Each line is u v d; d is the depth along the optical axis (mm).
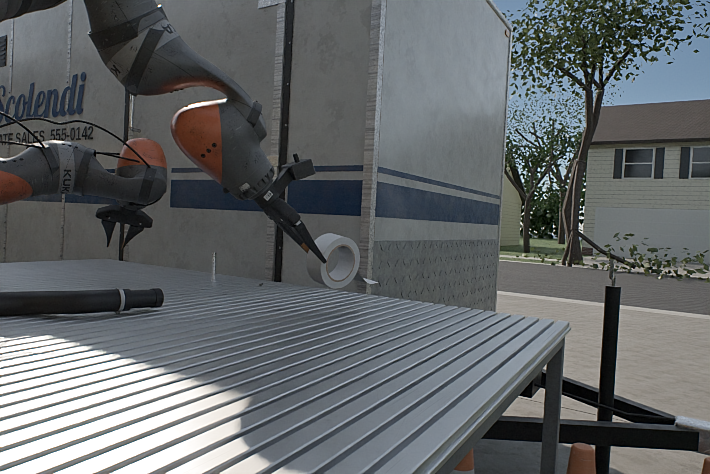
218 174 962
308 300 1308
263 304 1215
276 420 528
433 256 2163
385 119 1747
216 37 2068
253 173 969
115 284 1420
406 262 1942
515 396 781
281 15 1887
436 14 2059
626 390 3500
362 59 1711
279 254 1887
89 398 562
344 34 1750
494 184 2867
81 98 2572
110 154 1380
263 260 1929
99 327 896
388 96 1756
